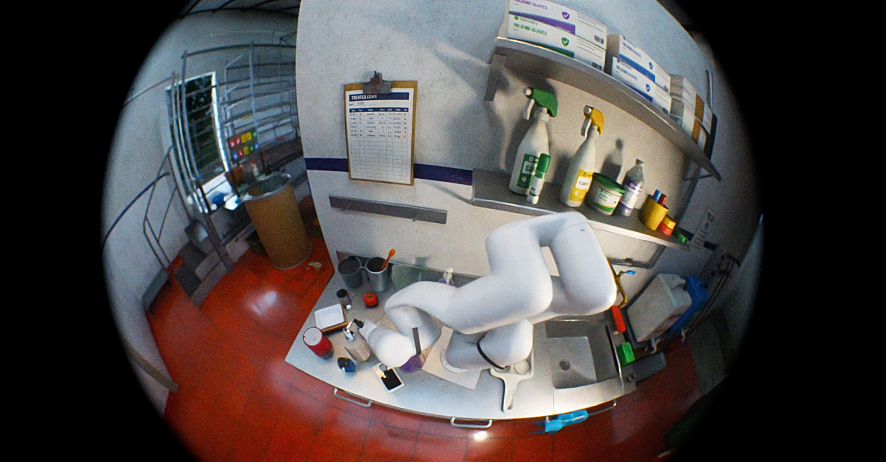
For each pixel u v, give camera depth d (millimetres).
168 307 857
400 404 485
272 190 1488
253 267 1816
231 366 874
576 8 227
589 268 231
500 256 273
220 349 938
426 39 388
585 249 246
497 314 255
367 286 867
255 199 1359
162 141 685
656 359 647
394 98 483
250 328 1239
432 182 634
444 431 898
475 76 432
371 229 792
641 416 538
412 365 603
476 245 748
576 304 245
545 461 593
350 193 710
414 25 365
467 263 808
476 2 300
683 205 422
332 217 794
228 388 700
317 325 630
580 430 725
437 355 627
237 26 1123
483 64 409
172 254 1334
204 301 1231
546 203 435
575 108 415
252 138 1819
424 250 806
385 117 517
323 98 514
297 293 1679
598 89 291
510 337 310
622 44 173
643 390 758
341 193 716
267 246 1680
